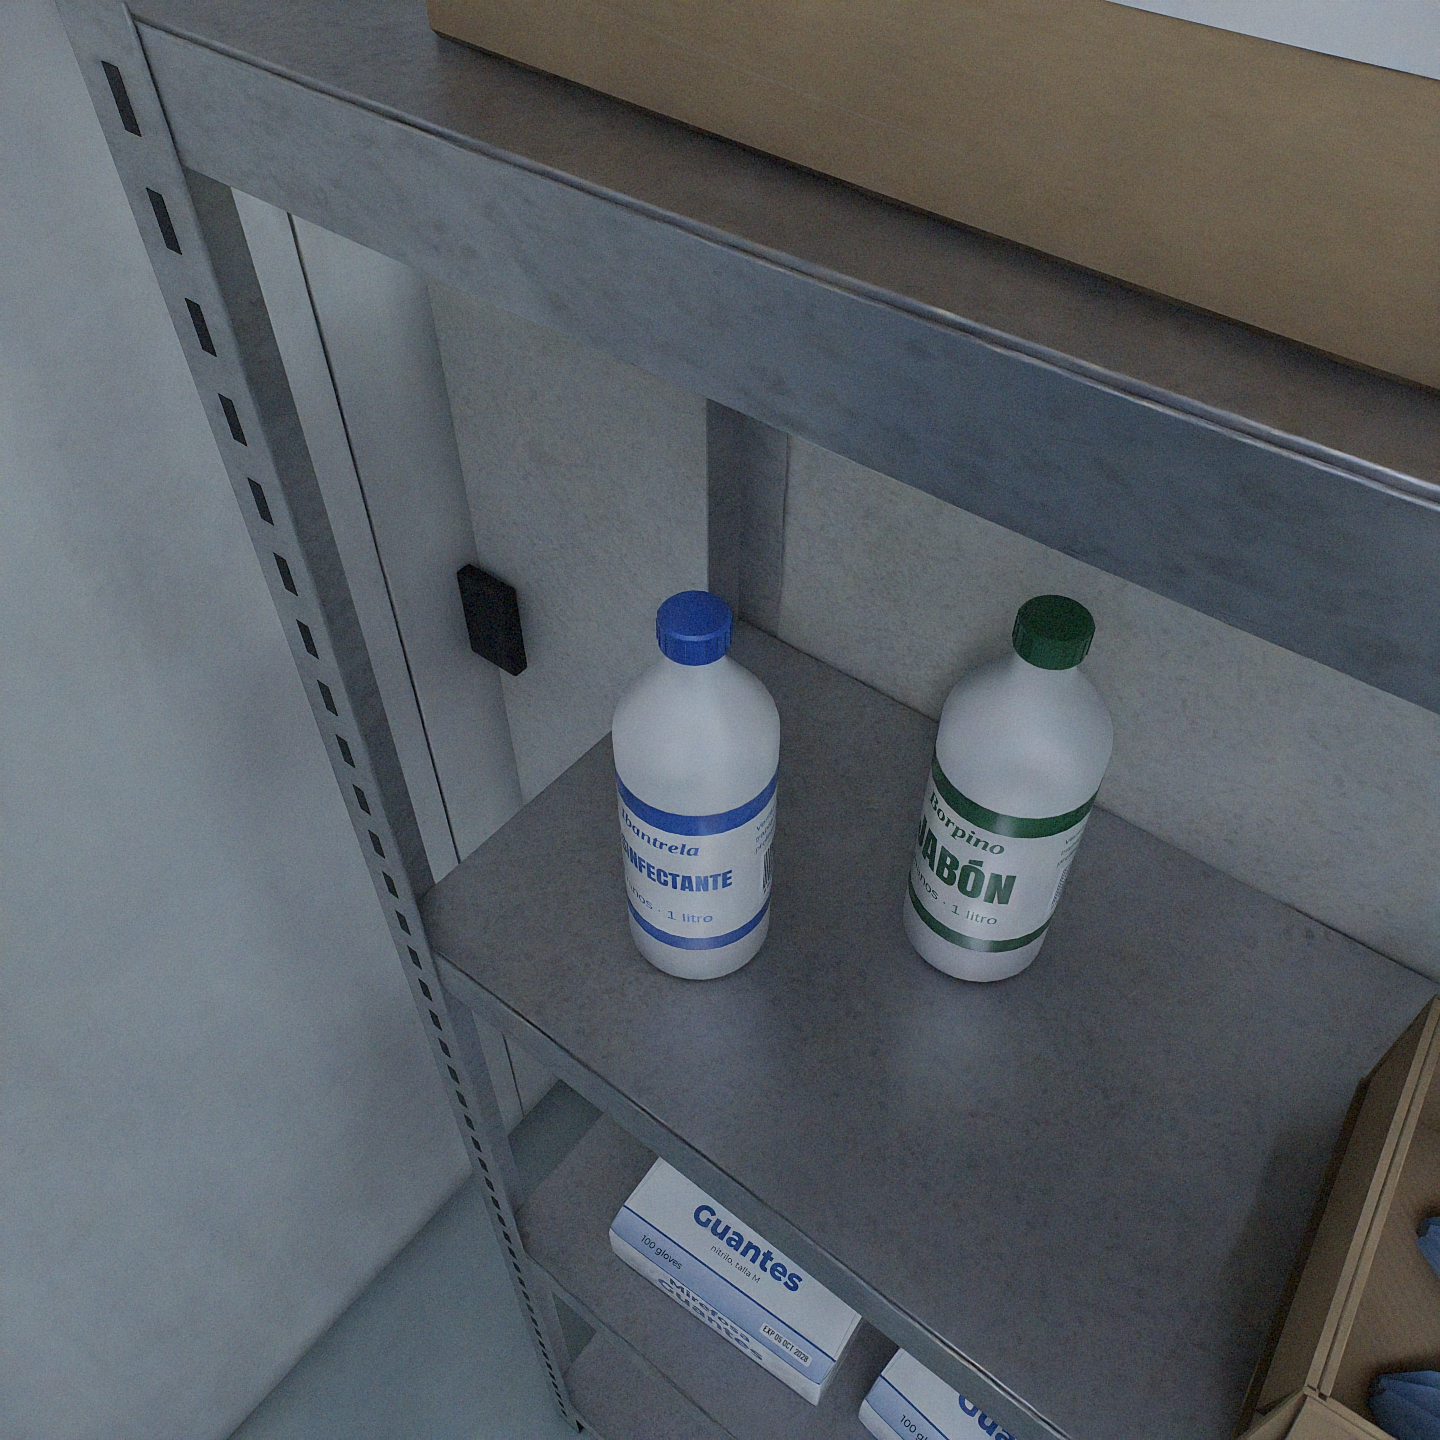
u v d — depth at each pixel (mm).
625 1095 665
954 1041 685
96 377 756
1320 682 649
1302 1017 696
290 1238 1422
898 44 254
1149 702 729
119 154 403
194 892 1031
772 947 726
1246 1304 593
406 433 983
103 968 989
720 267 273
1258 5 207
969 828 615
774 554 856
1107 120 234
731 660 588
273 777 1043
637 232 283
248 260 461
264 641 964
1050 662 550
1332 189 215
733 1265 1022
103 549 814
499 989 706
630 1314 1058
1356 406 224
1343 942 730
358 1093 1394
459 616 1143
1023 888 637
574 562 1029
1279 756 694
